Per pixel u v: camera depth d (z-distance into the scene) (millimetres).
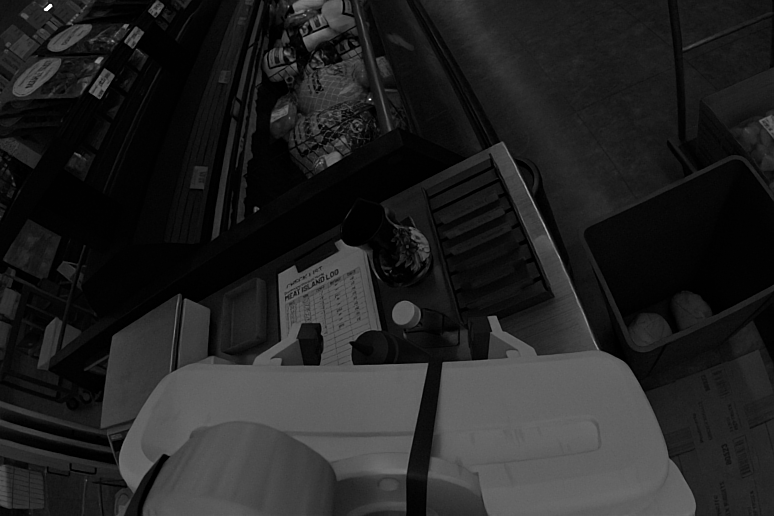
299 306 739
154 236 939
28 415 1312
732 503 785
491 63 2075
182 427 130
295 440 59
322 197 824
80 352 1228
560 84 1768
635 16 1709
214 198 1097
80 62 747
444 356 559
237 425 57
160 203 1003
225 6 1829
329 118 1380
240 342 786
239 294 848
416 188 728
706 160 1034
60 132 614
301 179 1689
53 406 3304
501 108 1889
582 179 1506
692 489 871
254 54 1564
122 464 104
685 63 1456
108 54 833
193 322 811
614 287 1021
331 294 712
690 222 823
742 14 1371
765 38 1265
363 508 107
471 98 1209
